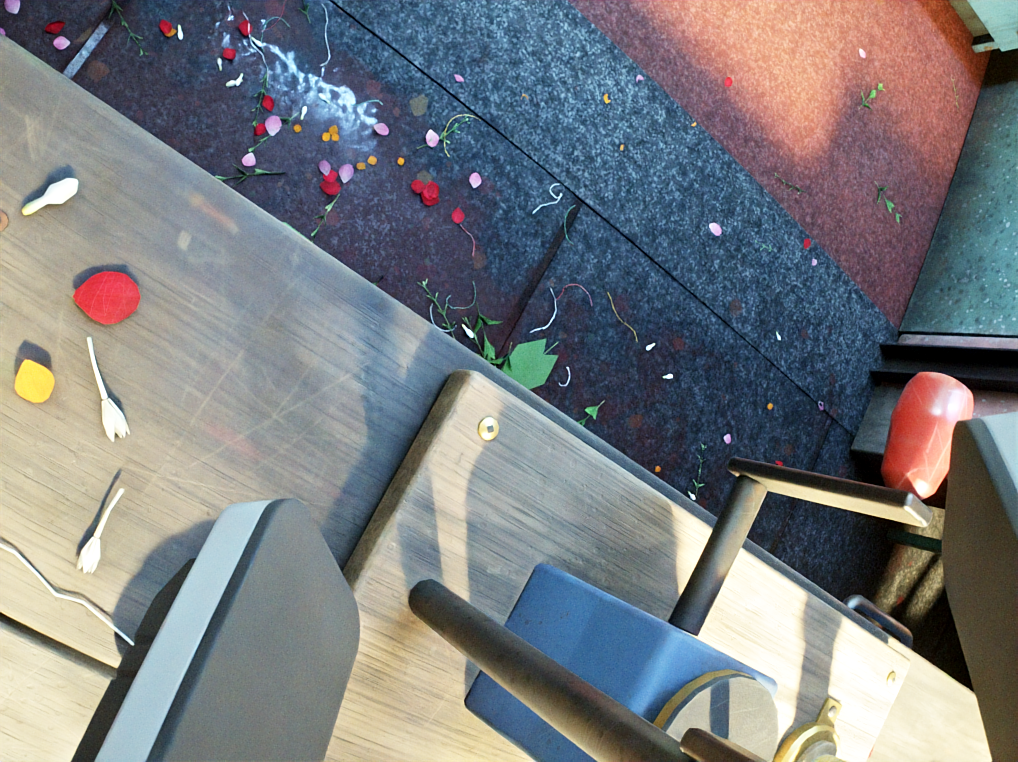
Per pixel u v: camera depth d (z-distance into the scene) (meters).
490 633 0.231
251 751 0.068
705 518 0.361
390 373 0.289
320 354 0.277
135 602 0.253
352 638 0.090
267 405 0.270
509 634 0.230
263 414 0.270
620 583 0.318
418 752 0.283
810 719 0.380
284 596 0.078
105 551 0.248
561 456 0.302
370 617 0.272
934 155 1.551
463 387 0.284
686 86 1.242
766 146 1.327
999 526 0.058
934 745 0.471
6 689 0.234
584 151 1.160
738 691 0.246
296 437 0.275
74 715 0.244
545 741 0.260
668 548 0.328
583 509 0.308
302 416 0.276
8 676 0.234
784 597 0.363
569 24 1.136
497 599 0.294
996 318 1.341
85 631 0.245
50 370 0.237
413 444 0.291
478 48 1.074
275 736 0.072
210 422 0.262
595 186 1.172
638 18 1.194
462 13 1.060
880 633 0.430
